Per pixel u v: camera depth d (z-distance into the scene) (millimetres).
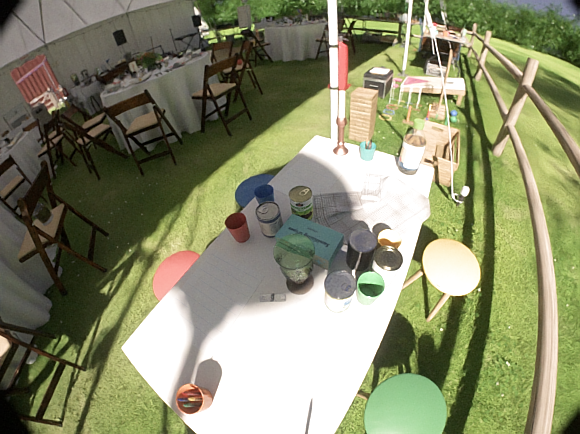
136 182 2015
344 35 4427
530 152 1827
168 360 507
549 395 387
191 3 7275
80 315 1103
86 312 1120
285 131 2313
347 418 747
